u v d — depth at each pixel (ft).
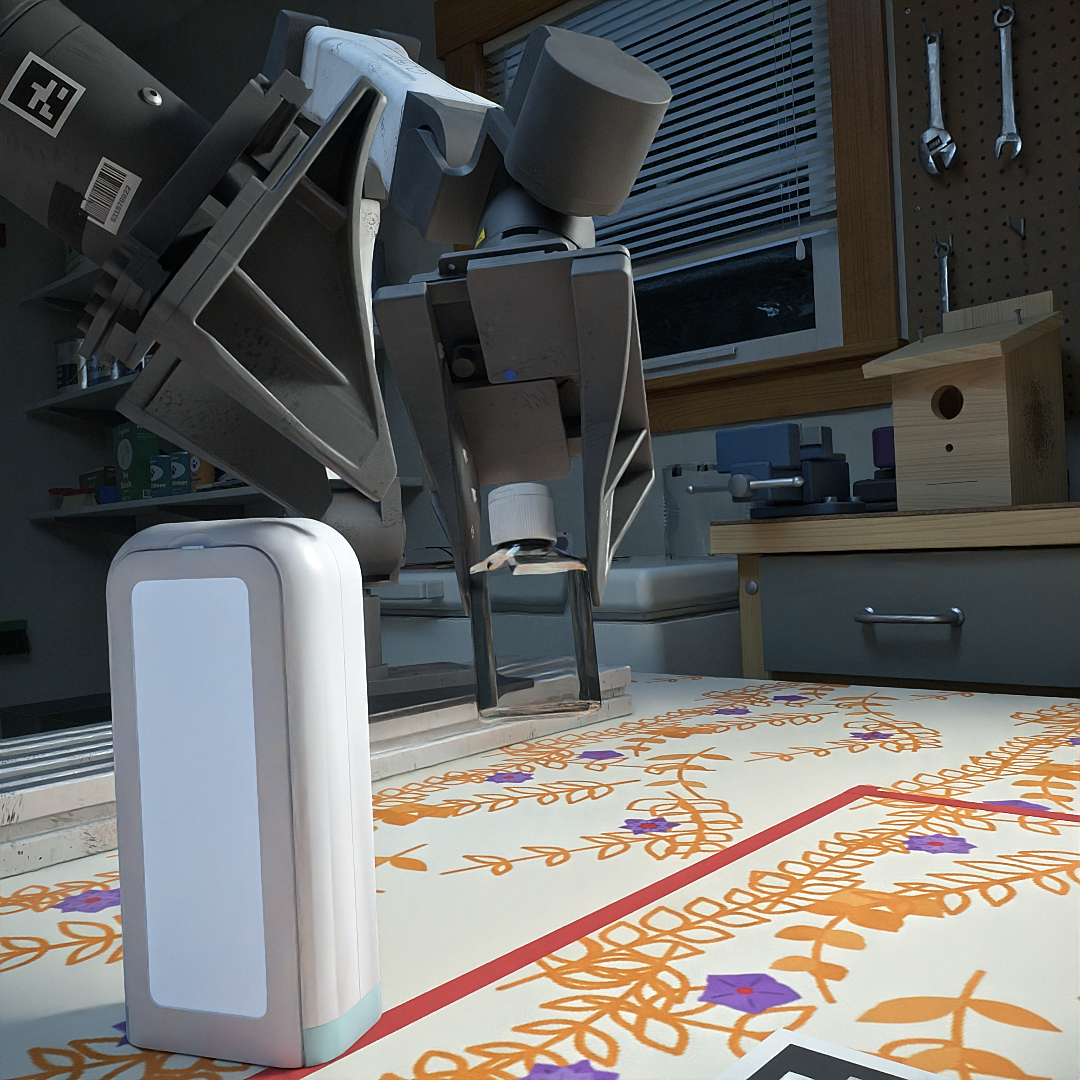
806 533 3.714
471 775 2.230
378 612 2.476
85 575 11.187
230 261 0.944
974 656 3.385
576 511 6.919
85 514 10.087
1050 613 3.227
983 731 2.437
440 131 1.652
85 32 1.006
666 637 4.039
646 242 6.593
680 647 4.105
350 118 1.077
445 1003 1.131
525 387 1.388
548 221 1.525
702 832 1.728
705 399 6.163
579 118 1.394
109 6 9.767
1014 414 3.596
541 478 1.489
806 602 3.780
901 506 3.881
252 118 1.029
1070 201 4.782
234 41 9.462
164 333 0.945
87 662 11.169
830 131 5.832
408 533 8.059
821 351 5.535
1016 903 1.346
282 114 1.071
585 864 1.589
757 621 3.989
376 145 1.951
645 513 6.541
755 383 5.936
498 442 1.450
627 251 1.263
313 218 1.048
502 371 1.373
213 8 9.678
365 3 8.214
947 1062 0.960
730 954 1.227
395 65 1.981
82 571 11.165
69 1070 1.023
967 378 3.668
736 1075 0.954
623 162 1.445
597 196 1.470
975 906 1.342
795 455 3.626
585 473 1.276
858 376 5.523
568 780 2.142
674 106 6.431
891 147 5.400
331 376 1.044
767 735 2.509
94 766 1.848
